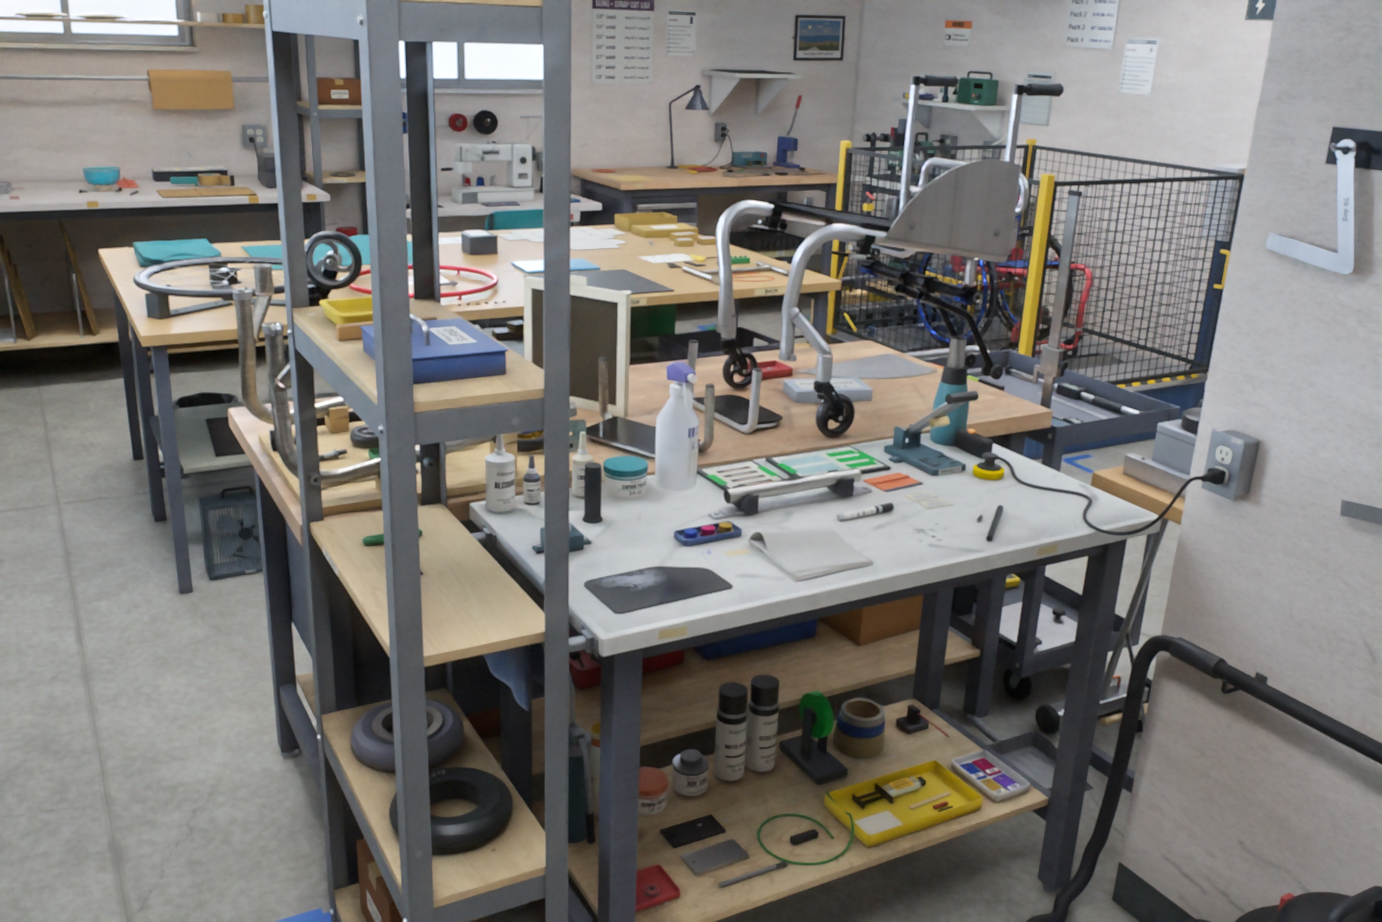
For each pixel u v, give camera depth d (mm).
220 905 2565
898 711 2956
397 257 1508
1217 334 2258
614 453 2626
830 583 2046
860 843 2470
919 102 7521
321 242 2085
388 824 2006
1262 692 2171
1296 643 2197
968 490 2487
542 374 1723
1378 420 2009
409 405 1575
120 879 2629
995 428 2966
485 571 1997
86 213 5748
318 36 6739
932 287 2966
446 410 1606
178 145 6573
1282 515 2188
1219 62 5976
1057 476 2585
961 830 2531
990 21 7291
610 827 2012
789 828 2509
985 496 2458
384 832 1986
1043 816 2676
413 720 1722
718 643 3157
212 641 3633
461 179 7368
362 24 1420
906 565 2126
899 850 2456
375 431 1634
